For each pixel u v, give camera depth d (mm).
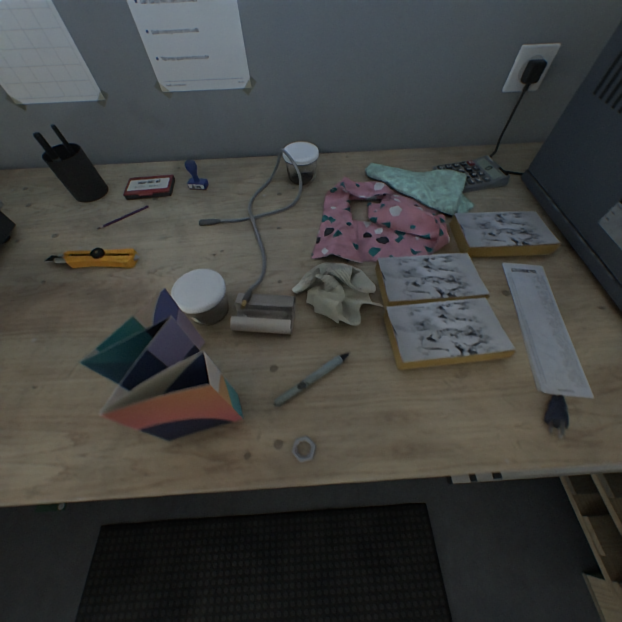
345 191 674
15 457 395
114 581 960
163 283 557
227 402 345
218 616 911
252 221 632
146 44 601
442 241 568
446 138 799
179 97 683
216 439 402
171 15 568
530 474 473
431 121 760
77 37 587
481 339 446
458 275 516
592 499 962
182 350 377
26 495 371
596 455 382
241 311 502
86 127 725
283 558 984
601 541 885
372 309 515
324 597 929
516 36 625
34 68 623
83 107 689
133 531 1032
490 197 678
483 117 759
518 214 602
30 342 492
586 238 542
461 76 680
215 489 371
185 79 654
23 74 631
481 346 439
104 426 415
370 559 978
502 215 601
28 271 581
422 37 618
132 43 599
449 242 601
